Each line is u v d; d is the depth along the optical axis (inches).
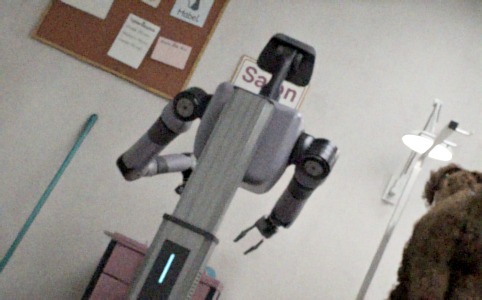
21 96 141.38
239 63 141.34
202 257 92.58
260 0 143.82
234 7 143.67
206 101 104.15
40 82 141.79
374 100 139.94
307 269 134.70
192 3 143.45
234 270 134.92
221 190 94.08
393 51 141.53
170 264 92.10
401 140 138.51
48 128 140.19
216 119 100.63
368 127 139.06
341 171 137.71
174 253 92.34
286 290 134.12
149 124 139.95
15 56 142.79
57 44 142.59
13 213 137.50
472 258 80.42
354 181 137.34
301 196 106.12
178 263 92.00
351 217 136.19
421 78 140.51
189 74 140.81
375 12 142.96
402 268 92.14
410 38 141.92
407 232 135.52
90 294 117.89
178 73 141.13
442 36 141.87
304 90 140.15
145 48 141.95
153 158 110.40
